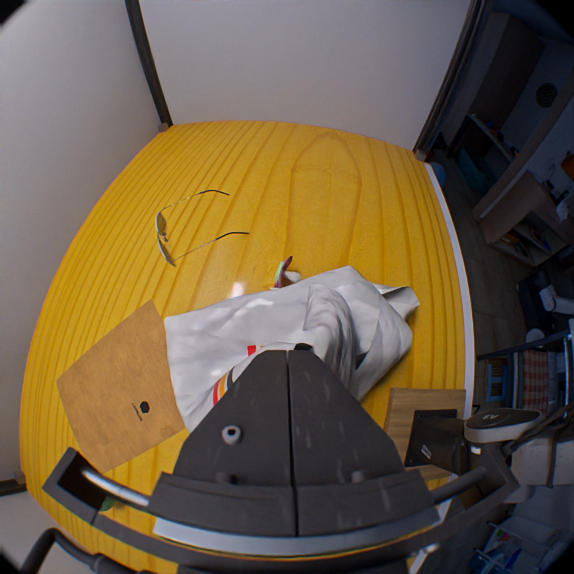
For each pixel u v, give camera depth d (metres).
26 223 0.225
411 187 0.443
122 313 0.308
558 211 0.641
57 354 0.266
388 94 0.388
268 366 0.093
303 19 0.239
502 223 1.177
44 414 0.210
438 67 0.252
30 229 0.240
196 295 0.323
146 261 0.348
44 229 0.280
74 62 0.136
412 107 0.396
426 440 0.190
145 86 0.393
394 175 0.458
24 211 0.211
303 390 0.079
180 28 0.247
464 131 1.592
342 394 0.077
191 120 0.572
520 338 1.051
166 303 0.317
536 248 1.215
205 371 0.259
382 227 0.383
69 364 0.262
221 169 0.448
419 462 0.202
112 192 0.438
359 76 0.365
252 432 0.059
